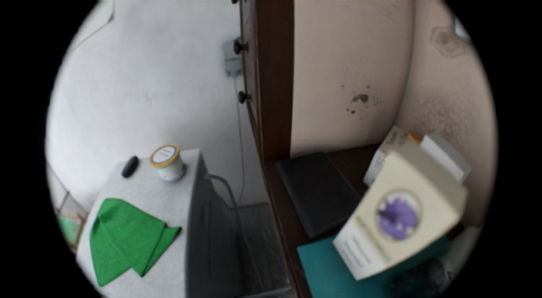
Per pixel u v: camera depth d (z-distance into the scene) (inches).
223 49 23.44
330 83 9.55
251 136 37.18
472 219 4.15
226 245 27.20
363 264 4.64
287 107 10.07
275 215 8.87
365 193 9.51
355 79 9.66
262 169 12.07
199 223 17.56
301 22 6.96
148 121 28.58
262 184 47.86
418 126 10.35
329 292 4.83
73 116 19.04
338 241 6.38
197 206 18.47
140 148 31.56
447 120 7.15
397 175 3.21
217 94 29.65
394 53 8.72
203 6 18.84
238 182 45.23
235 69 23.64
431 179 2.40
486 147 3.60
